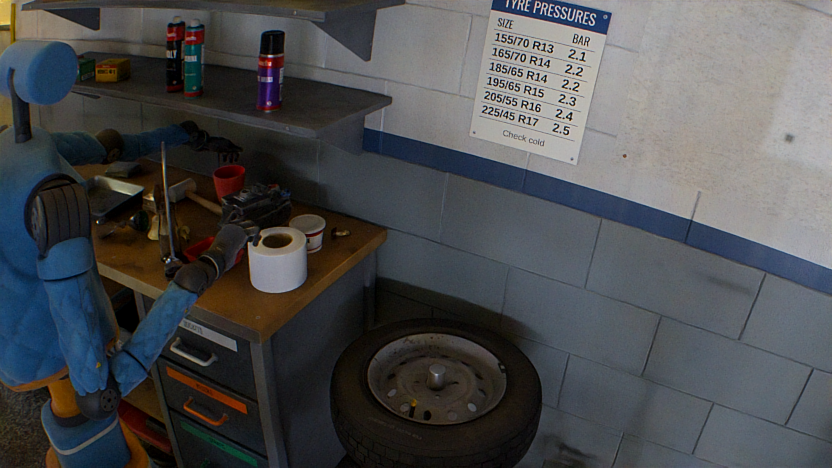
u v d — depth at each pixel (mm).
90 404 872
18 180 703
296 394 1688
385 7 1374
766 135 1468
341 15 1223
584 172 1625
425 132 1653
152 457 1847
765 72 1385
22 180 707
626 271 1755
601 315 1848
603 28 1403
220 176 1747
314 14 1169
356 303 1885
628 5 1366
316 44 1561
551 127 1569
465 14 1451
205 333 1449
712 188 1573
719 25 1348
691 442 2023
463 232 1800
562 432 2123
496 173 1678
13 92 699
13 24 1654
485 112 1582
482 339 1776
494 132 1608
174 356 1540
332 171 1780
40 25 1648
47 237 718
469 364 1748
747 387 1867
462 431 1490
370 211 1828
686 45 1392
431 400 1588
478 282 1880
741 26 1338
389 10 1474
